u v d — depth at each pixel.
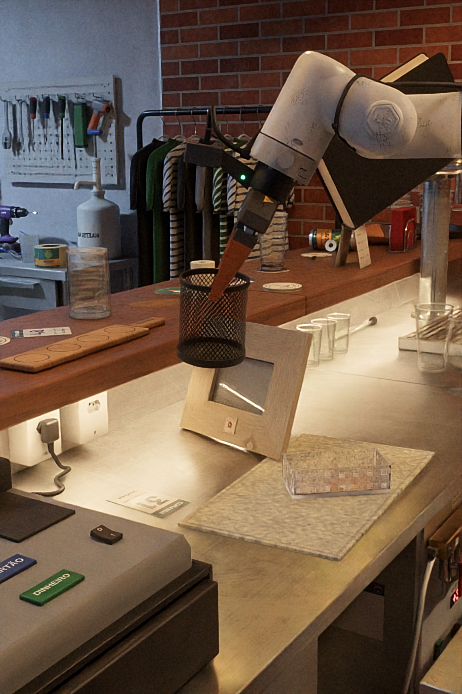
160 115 3.735
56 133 4.403
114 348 1.568
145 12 4.024
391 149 0.954
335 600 1.058
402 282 2.810
